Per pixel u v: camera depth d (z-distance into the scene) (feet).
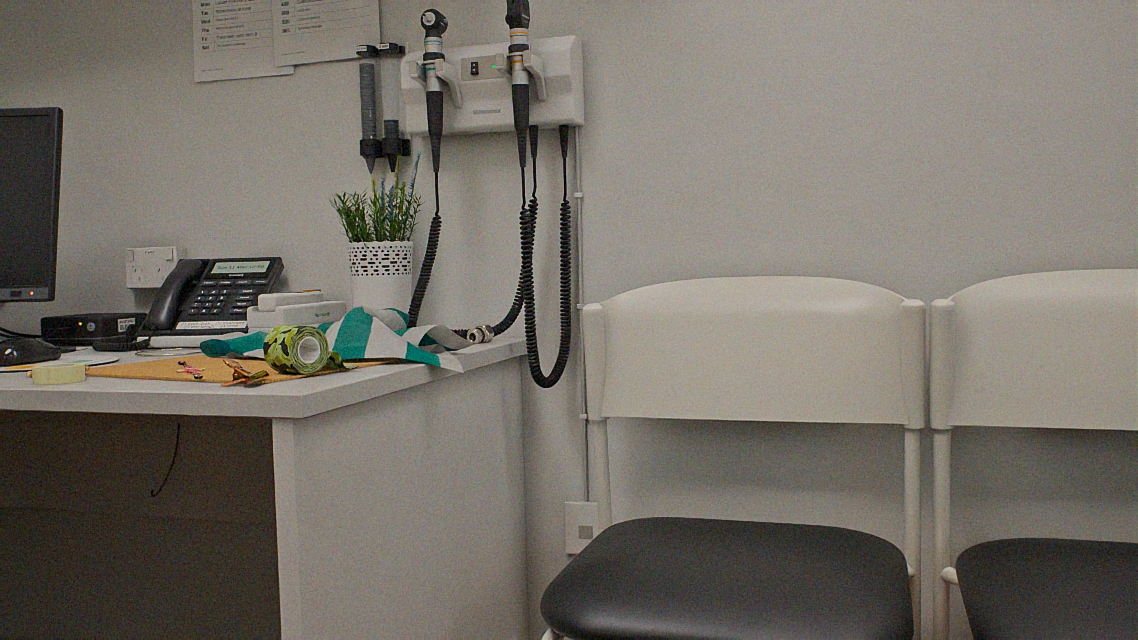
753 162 4.856
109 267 6.106
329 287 5.636
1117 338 4.211
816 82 4.739
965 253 4.584
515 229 5.264
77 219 6.158
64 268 6.215
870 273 4.720
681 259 4.998
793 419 4.563
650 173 5.018
